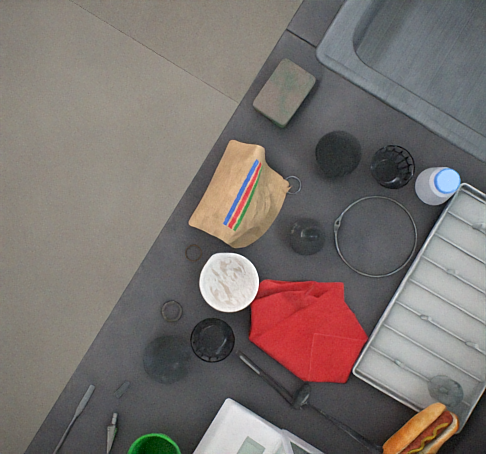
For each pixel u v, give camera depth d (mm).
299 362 1538
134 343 1550
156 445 1536
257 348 1549
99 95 2442
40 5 2451
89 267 2423
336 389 1546
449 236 1553
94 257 2424
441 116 1563
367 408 1545
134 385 1547
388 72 1760
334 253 1556
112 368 1548
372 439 1543
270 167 1562
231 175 1492
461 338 1538
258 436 1485
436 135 1564
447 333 1546
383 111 1565
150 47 2447
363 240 1557
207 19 2450
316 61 1569
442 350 1545
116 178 2433
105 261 2424
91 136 2437
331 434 1543
